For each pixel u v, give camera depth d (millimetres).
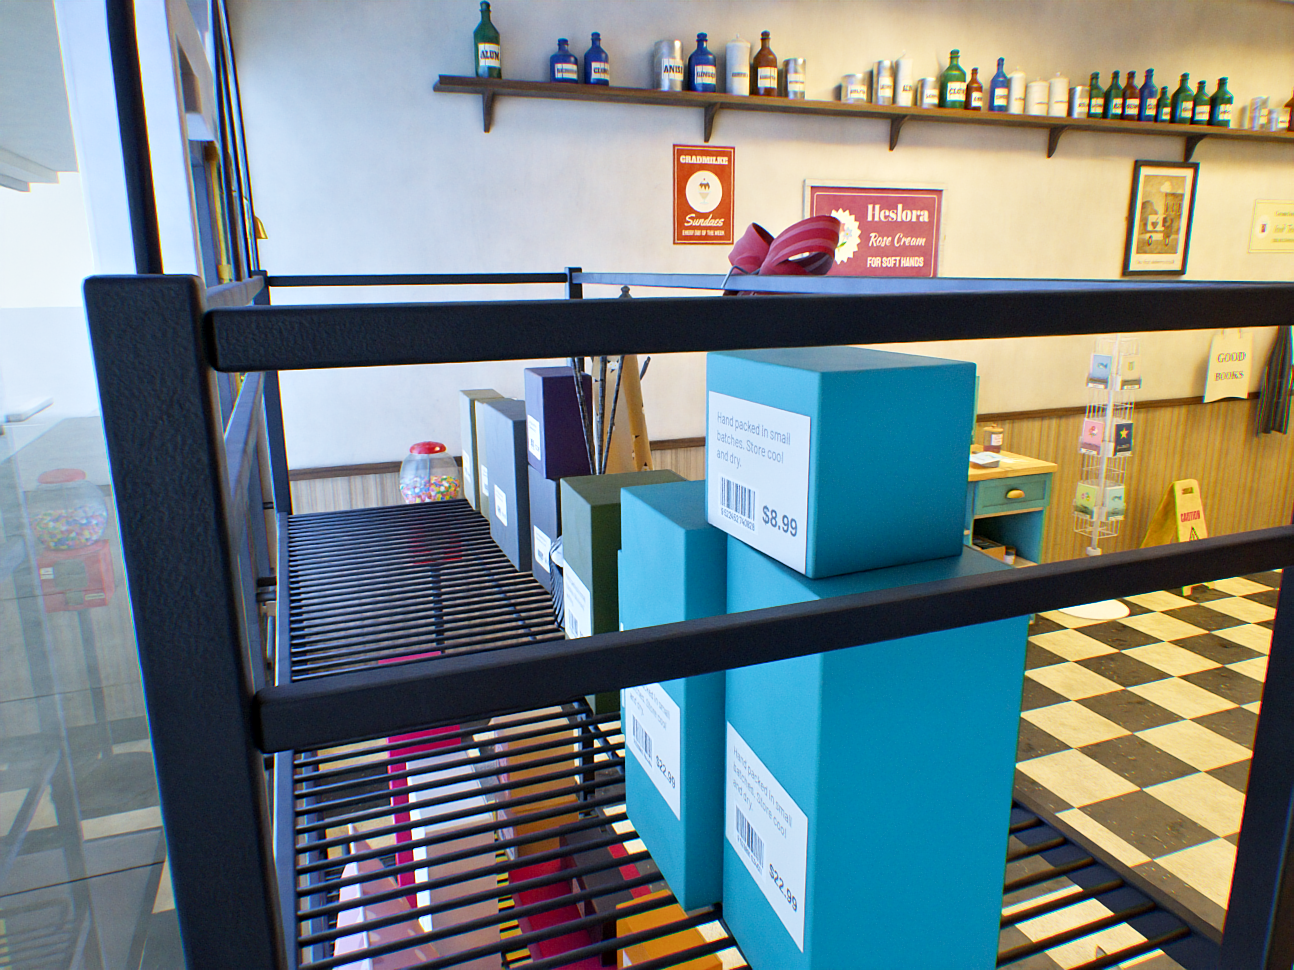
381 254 3577
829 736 279
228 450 330
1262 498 5837
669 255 4015
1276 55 5068
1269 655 321
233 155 634
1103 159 4782
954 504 301
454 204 3637
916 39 4230
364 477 3735
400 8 3414
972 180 4511
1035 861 2856
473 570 812
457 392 3803
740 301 203
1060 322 237
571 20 3648
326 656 634
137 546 164
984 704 295
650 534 375
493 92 3496
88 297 154
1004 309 230
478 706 200
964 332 227
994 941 320
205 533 168
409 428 3762
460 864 802
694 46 3854
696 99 3754
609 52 3730
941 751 294
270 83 3311
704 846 374
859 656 275
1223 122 4857
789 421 286
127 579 166
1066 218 4776
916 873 302
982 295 227
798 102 3923
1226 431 5576
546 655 205
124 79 164
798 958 304
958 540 305
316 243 3482
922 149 4369
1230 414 5557
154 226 168
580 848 422
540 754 1028
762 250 699
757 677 319
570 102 3716
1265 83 5083
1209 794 3208
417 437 3783
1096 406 4769
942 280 468
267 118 3332
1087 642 4500
